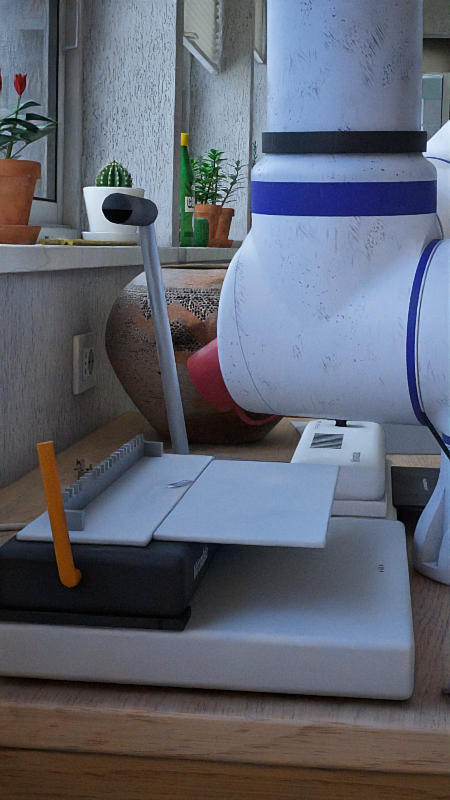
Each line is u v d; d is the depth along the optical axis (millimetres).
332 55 1100
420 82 1145
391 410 1142
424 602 1047
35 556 815
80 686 828
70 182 2678
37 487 1497
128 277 2251
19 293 1573
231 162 4169
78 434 1915
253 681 808
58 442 1796
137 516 890
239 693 823
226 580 934
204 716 788
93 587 813
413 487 1379
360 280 1118
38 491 1473
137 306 1811
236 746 787
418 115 1145
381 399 1134
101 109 2686
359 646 799
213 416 1816
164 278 1819
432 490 1364
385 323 1106
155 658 813
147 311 1798
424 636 954
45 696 808
